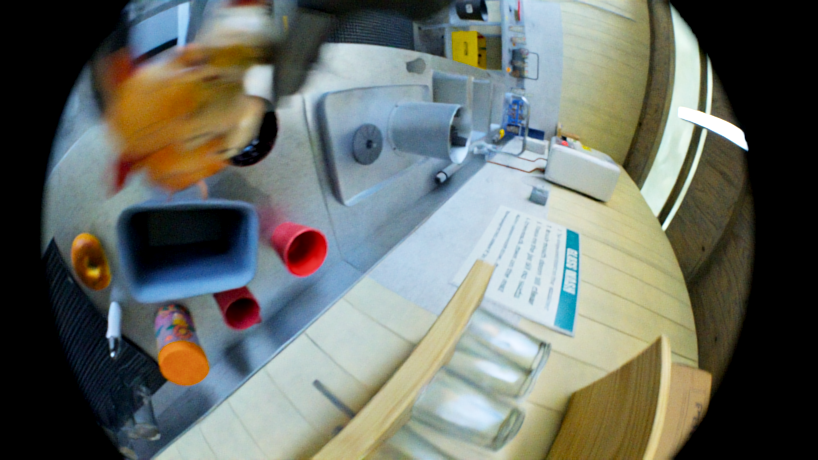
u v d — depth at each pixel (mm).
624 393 132
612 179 763
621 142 1372
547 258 605
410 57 554
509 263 606
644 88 827
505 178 1093
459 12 1356
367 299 557
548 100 1715
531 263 596
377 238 728
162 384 207
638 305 396
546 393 308
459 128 651
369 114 527
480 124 1406
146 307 206
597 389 207
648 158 925
